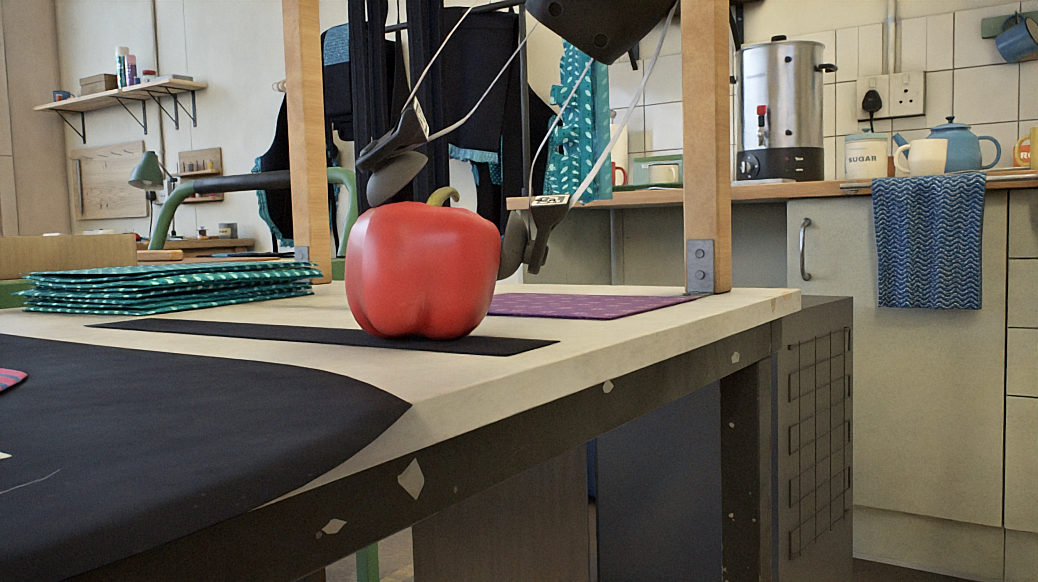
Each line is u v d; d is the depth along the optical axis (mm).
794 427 1498
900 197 1684
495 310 558
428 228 399
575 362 373
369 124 846
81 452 224
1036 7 2086
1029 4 2093
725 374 570
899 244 1695
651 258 2750
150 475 201
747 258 2567
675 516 1591
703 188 650
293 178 916
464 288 403
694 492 1559
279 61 3696
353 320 542
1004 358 1708
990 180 1609
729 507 653
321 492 264
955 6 2194
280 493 184
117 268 745
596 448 1702
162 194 4210
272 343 440
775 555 1462
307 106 901
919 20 2237
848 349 1695
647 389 465
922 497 1816
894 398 1832
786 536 1484
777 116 2155
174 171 4206
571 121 721
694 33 643
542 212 425
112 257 942
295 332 480
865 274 1845
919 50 2242
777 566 1462
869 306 1845
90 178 4628
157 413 271
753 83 2185
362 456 262
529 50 2952
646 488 1629
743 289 693
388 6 3253
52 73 4714
